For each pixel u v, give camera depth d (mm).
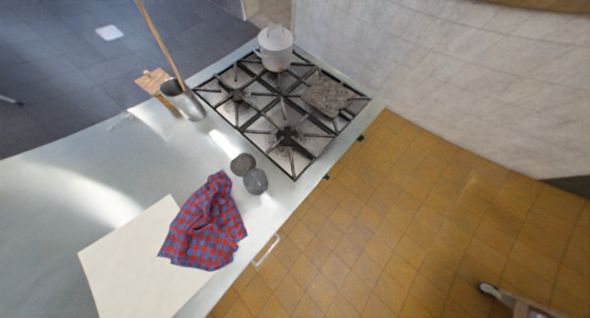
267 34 728
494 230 1420
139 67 2071
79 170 622
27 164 628
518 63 1202
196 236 536
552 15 1066
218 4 2560
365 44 1616
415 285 1254
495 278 1300
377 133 1771
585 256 1385
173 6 2543
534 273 1327
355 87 814
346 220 1411
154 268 506
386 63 1604
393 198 1495
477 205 1491
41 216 565
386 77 1684
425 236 1381
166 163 637
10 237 546
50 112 1776
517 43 1158
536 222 1456
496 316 1224
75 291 493
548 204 1513
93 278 502
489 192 1538
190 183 607
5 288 503
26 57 2018
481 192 1536
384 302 1209
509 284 1293
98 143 665
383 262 1298
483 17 1158
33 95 1842
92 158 641
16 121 1725
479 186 1557
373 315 1181
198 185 605
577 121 1263
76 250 528
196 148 666
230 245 511
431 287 1255
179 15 2480
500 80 1281
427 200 1496
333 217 1418
